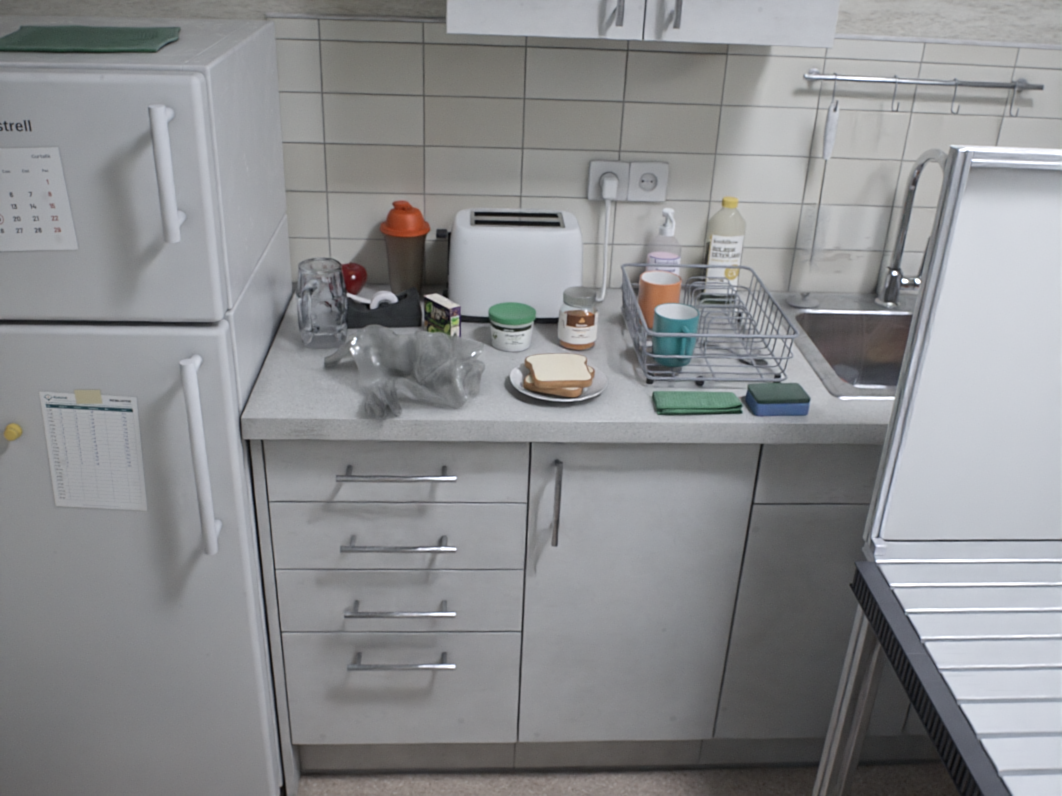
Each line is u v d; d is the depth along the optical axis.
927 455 1.477
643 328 1.784
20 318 1.499
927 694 1.250
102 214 1.433
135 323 1.532
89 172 1.405
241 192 1.633
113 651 1.790
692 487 1.783
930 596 1.421
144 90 1.359
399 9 1.937
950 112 2.080
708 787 2.147
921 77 2.044
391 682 1.948
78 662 1.797
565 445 1.729
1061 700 1.251
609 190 2.073
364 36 1.950
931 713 1.240
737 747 2.171
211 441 1.609
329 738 2.006
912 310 2.170
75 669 1.804
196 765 1.927
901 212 2.102
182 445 1.609
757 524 1.827
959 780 1.165
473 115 2.031
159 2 1.905
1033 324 1.388
